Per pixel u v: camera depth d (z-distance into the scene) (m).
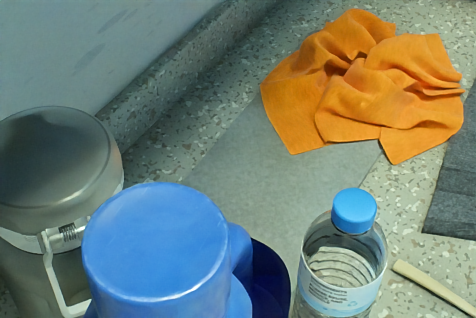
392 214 0.620
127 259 0.250
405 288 0.569
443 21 0.810
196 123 0.693
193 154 0.665
